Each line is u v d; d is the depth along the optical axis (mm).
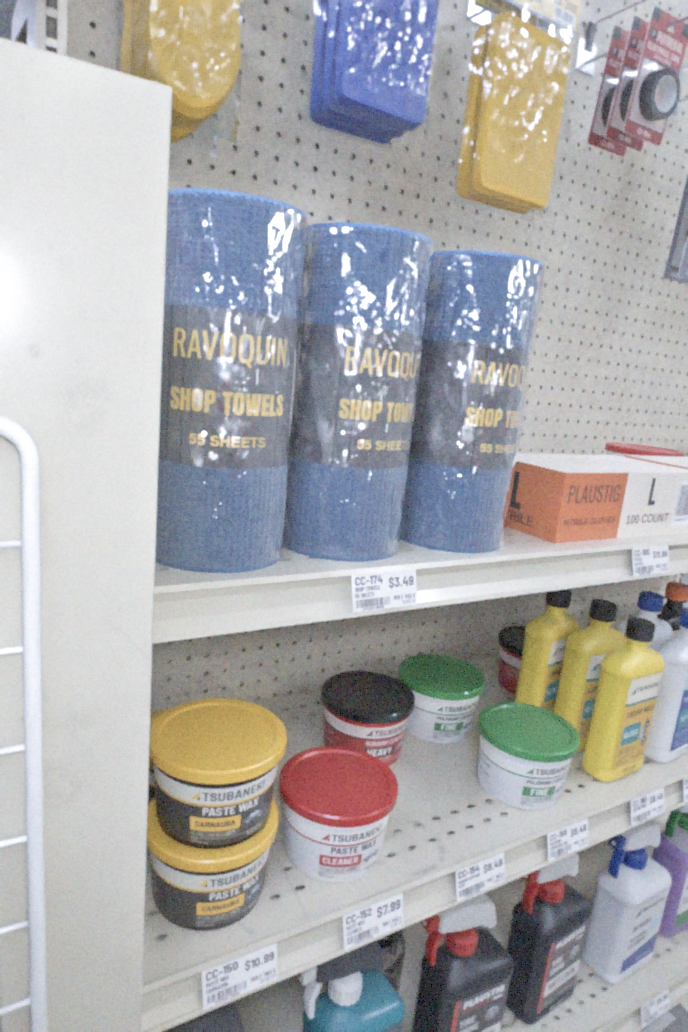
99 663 333
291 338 493
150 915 577
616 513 736
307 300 532
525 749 723
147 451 320
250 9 711
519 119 782
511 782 740
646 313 1149
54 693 325
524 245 977
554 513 693
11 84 258
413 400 564
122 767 353
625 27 975
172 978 505
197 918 542
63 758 335
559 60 792
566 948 894
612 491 723
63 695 327
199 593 474
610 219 1052
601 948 976
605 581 694
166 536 498
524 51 764
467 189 801
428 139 856
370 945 712
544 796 740
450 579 596
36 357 286
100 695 337
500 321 576
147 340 307
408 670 891
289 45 740
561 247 1014
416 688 849
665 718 851
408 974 958
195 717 582
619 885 952
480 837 694
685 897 1051
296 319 498
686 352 1231
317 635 957
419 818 715
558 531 694
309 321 533
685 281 1073
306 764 662
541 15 774
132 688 345
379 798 621
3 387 282
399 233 506
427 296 553
